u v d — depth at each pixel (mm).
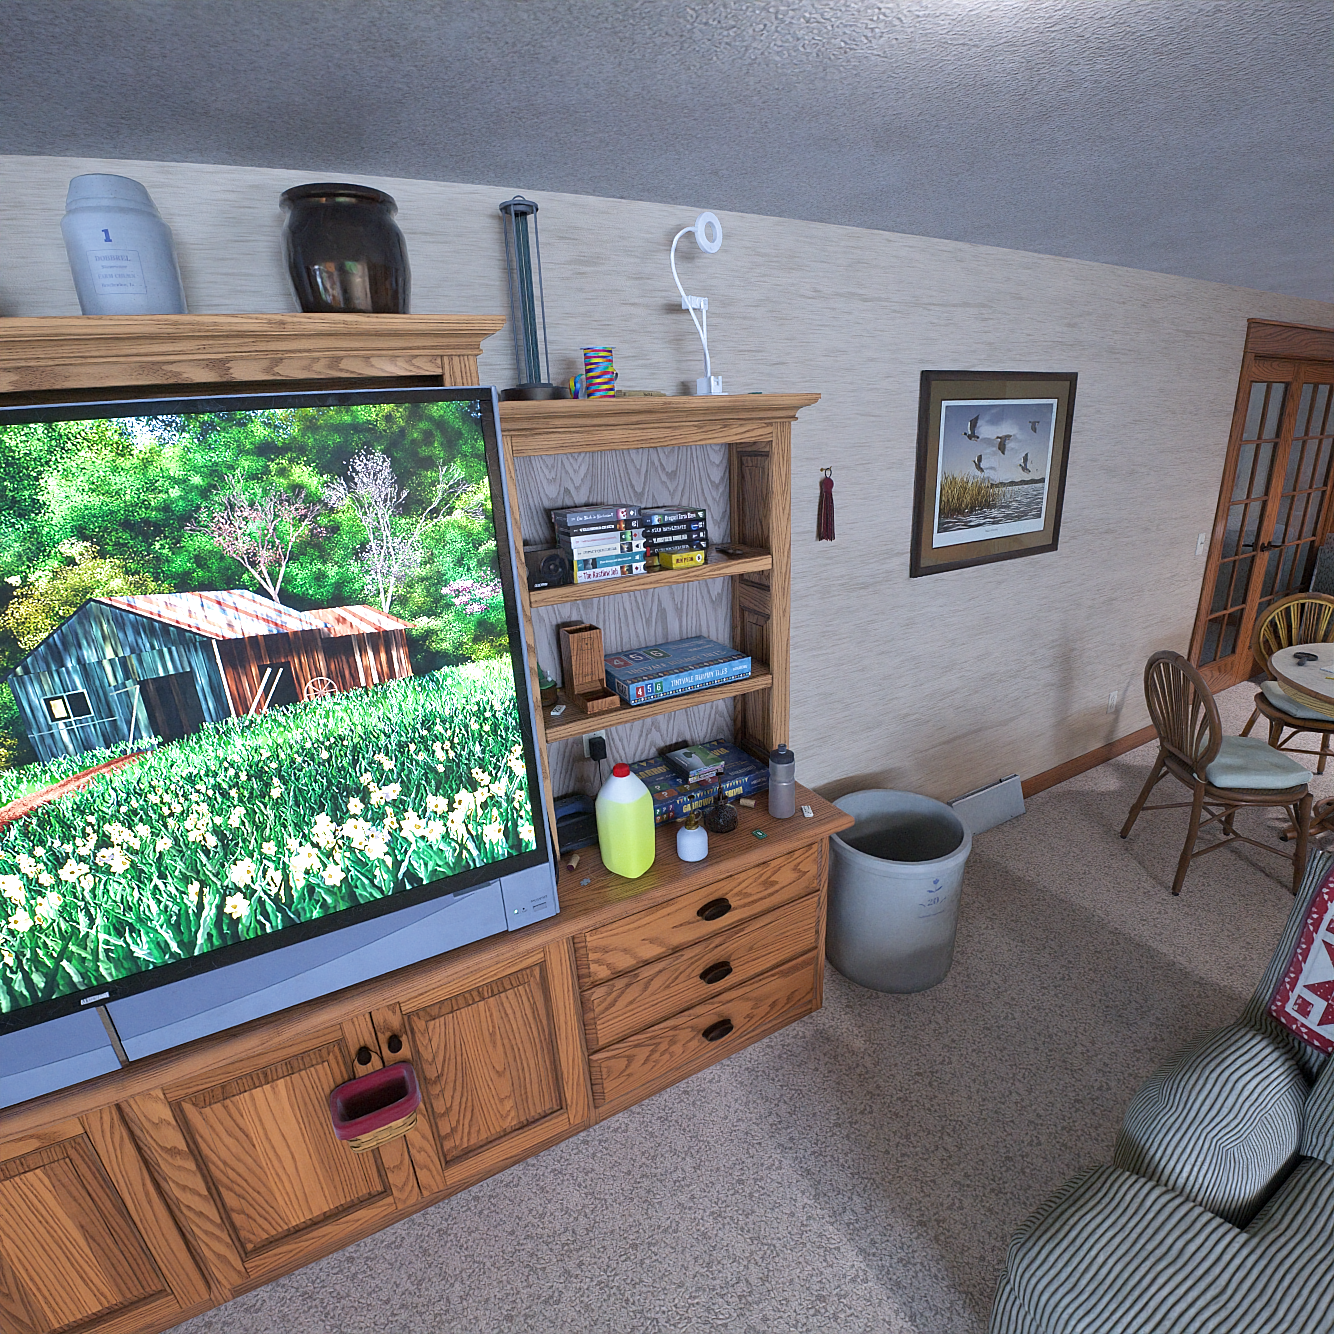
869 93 1178
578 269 1690
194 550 1063
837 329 2099
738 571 1814
